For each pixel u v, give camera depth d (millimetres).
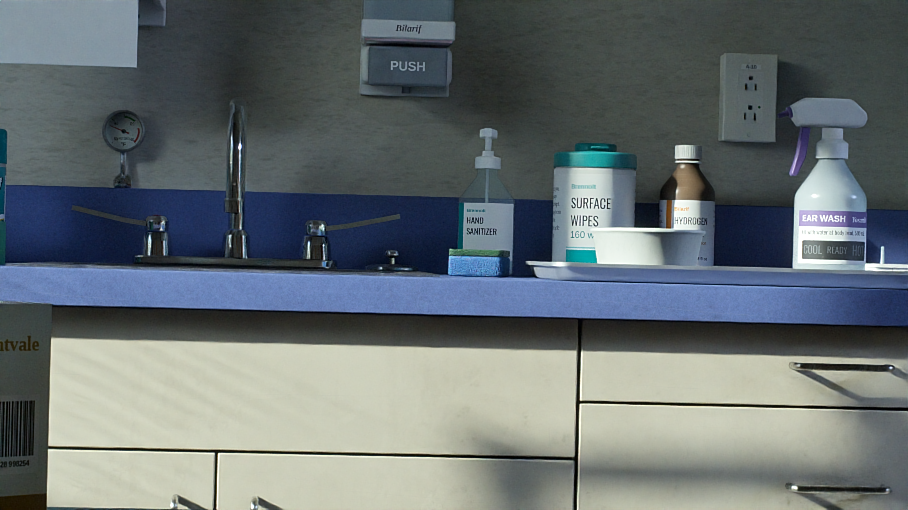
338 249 2968
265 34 2983
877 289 2460
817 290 2423
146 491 2406
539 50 3006
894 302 2428
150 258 2861
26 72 2963
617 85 3012
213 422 2410
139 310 2405
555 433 2433
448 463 2426
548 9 3006
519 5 3004
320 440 2417
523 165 3005
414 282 2395
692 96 3019
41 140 2965
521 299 2402
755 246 3003
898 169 3037
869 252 3013
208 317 2409
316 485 2417
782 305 2420
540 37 3006
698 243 2544
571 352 2434
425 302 2396
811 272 2466
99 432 2402
